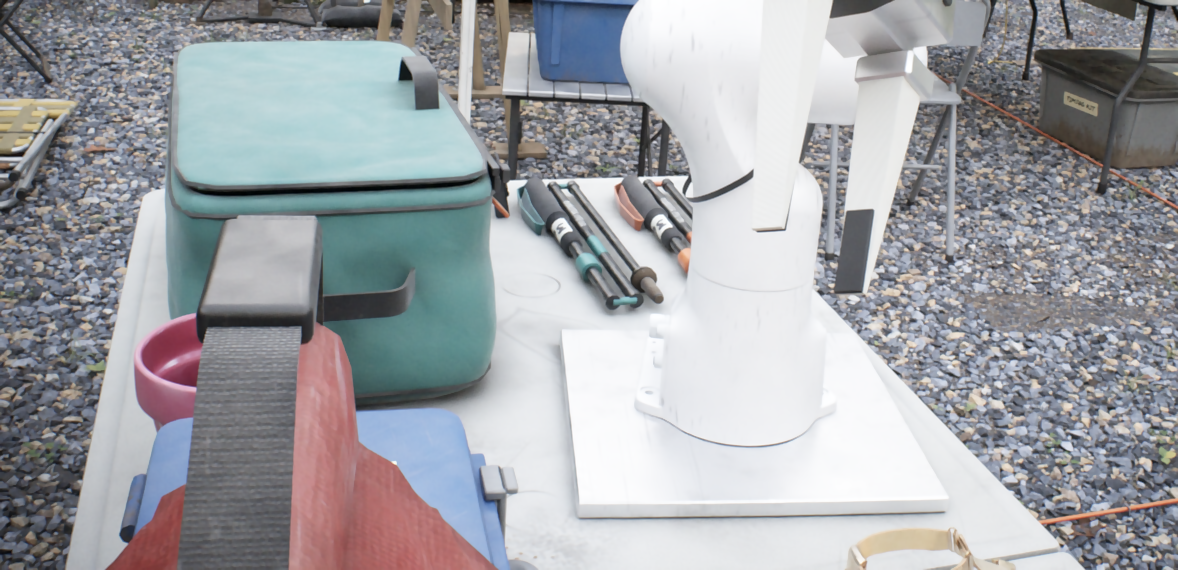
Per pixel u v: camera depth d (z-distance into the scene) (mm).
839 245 3633
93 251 3118
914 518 1037
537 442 1102
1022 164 4516
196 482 260
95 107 4206
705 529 999
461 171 1108
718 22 1022
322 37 5417
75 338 2682
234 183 1031
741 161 1043
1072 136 4775
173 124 1163
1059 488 2468
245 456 266
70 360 2585
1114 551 2266
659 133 3350
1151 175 4542
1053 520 2331
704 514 1011
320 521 339
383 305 1054
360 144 1153
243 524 255
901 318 3198
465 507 784
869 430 1140
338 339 450
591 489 1011
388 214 1076
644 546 970
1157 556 2262
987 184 4275
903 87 482
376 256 1082
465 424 1120
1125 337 3175
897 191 4144
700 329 1101
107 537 908
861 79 493
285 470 266
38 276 2957
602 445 1077
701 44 1018
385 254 1085
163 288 1318
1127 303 3390
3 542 1982
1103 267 3614
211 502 257
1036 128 5010
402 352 1110
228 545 251
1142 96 4426
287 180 1047
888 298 3283
